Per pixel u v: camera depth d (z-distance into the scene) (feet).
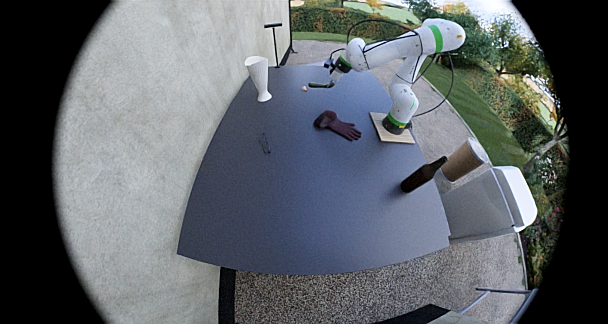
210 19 1.762
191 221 1.570
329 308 3.010
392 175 2.077
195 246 1.402
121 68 0.605
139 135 1.079
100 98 0.472
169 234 1.511
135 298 0.592
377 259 1.448
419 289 3.086
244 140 2.353
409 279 3.328
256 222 1.659
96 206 0.495
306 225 1.673
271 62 6.963
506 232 1.610
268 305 2.986
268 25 2.827
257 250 1.480
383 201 1.852
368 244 1.552
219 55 2.505
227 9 2.123
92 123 0.442
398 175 2.080
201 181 1.905
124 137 0.863
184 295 1.407
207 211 1.674
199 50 1.835
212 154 2.181
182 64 1.557
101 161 0.587
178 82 1.592
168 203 1.592
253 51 4.357
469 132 7.830
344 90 3.344
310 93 3.183
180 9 1.006
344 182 1.996
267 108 2.836
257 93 3.180
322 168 2.105
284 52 10.303
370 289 3.282
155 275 1.034
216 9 1.781
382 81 10.219
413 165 2.196
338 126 2.522
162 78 1.259
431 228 1.613
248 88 3.339
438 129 7.400
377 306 2.960
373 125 2.668
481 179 2.682
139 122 1.052
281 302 3.071
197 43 1.715
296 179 1.998
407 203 1.832
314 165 2.128
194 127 2.201
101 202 0.560
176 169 1.806
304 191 1.908
